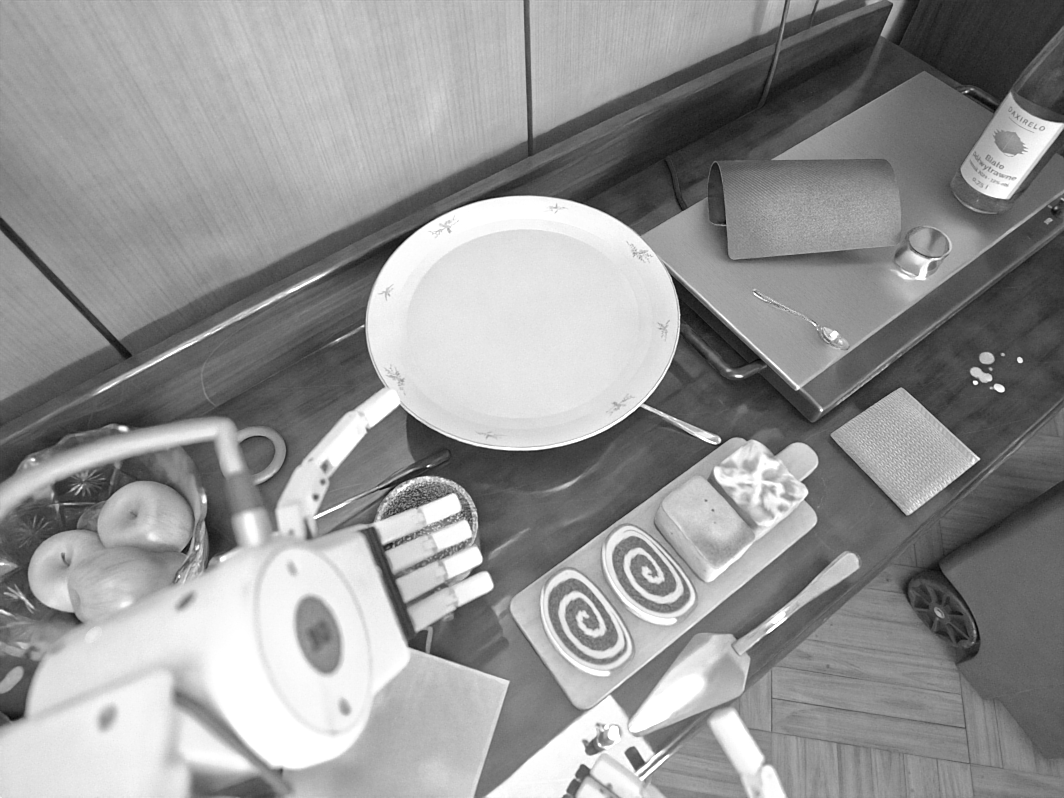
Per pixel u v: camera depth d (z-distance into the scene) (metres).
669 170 0.864
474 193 0.713
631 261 0.667
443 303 0.651
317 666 0.240
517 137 0.750
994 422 0.677
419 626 0.436
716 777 1.308
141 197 0.542
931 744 1.326
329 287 0.677
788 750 1.328
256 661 0.213
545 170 0.747
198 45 0.485
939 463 0.649
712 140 0.891
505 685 0.564
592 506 0.643
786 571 0.608
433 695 0.561
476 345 0.626
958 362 0.713
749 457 0.603
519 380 0.606
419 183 0.712
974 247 0.729
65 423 0.599
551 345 0.624
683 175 0.859
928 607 1.408
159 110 0.502
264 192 0.608
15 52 0.422
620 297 0.650
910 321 0.691
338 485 0.659
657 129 0.816
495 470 0.664
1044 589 1.096
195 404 0.682
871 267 0.718
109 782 0.183
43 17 0.418
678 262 0.727
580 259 0.674
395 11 0.558
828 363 0.660
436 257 0.679
